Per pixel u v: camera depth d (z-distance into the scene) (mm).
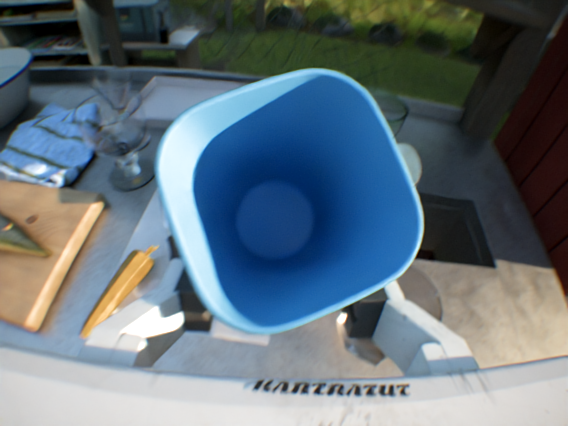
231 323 70
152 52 2776
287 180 171
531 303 365
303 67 2706
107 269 358
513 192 515
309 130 112
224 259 107
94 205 396
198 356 303
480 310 357
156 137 536
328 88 86
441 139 603
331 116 98
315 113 100
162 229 405
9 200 385
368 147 91
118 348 61
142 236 395
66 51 1884
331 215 145
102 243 382
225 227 137
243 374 295
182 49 1879
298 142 123
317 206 164
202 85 650
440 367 64
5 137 517
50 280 317
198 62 2312
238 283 100
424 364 66
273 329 71
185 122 77
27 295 298
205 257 85
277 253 169
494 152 595
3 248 315
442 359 66
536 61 2098
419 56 3235
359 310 88
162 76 656
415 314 80
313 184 154
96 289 339
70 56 2118
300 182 165
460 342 71
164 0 1871
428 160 551
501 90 537
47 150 459
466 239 499
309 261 136
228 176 130
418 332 76
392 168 83
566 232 460
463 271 395
